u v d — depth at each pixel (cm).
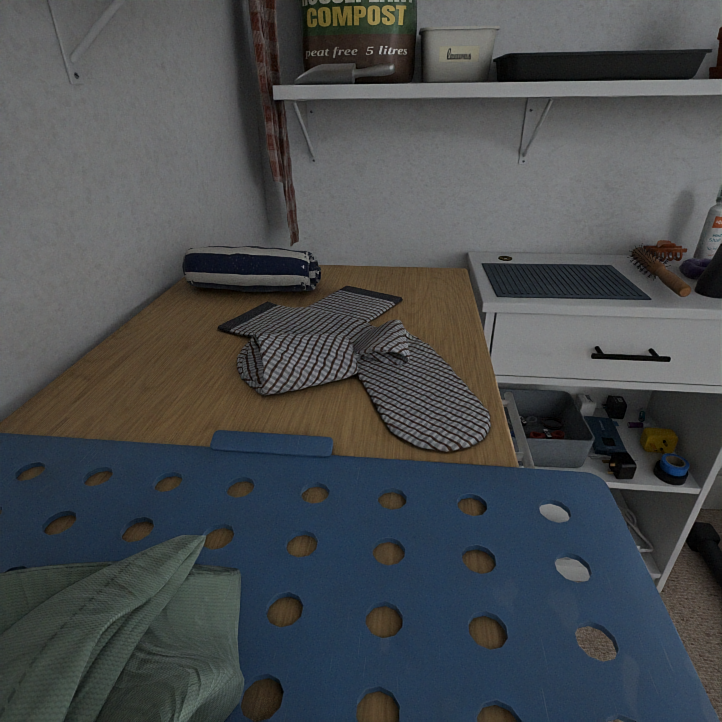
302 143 106.0
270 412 39.3
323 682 21.0
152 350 49.0
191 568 19.9
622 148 99.5
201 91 77.2
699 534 125.5
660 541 116.0
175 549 19.4
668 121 96.3
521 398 120.6
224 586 20.4
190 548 19.7
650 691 20.5
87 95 50.8
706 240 98.9
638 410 125.9
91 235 52.4
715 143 97.2
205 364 46.4
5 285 41.6
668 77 76.1
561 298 85.9
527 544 27.2
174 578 18.4
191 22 72.8
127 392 42.2
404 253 115.6
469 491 30.8
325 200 111.5
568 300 85.0
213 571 20.4
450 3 90.9
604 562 26.1
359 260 117.7
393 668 21.4
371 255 116.7
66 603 15.9
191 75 73.6
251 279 60.1
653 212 104.9
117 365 46.4
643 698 20.3
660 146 98.5
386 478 31.9
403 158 105.2
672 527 111.2
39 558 26.7
